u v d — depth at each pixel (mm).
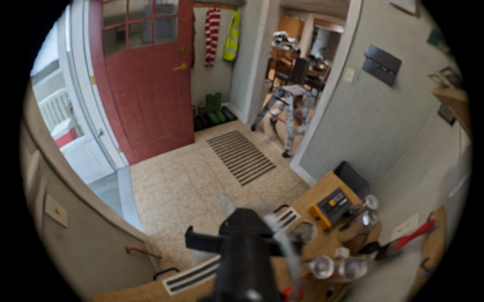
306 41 4109
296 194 1509
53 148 216
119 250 448
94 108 841
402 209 341
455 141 147
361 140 998
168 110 1349
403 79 562
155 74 1045
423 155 390
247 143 1980
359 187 1053
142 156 1452
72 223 220
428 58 324
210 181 1490
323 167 1403
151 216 1095
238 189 1472
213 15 1305
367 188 955
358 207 353
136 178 1331
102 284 181
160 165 1518
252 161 1765
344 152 1164
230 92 2373
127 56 789
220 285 83
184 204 1258
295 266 70
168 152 1672
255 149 1919
